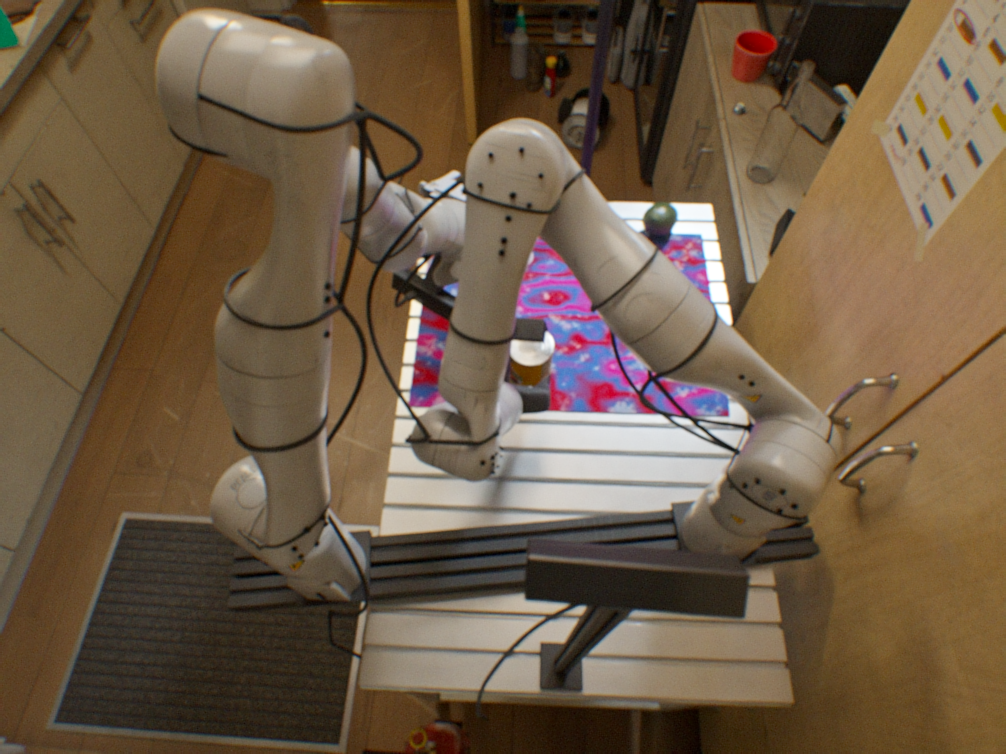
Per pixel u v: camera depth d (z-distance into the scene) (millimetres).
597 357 1128
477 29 2694
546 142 535
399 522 984
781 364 1158
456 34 3182
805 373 1056
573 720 1642
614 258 606
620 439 1050
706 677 868
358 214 462
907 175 784
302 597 883
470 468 690
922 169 753
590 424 1078
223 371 494
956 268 687
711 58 1767
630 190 2611
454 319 635
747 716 1244
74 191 1900
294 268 432
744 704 861
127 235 2165
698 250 1251
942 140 717
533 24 3176
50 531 1911
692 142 1755
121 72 2089
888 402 808
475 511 1003
